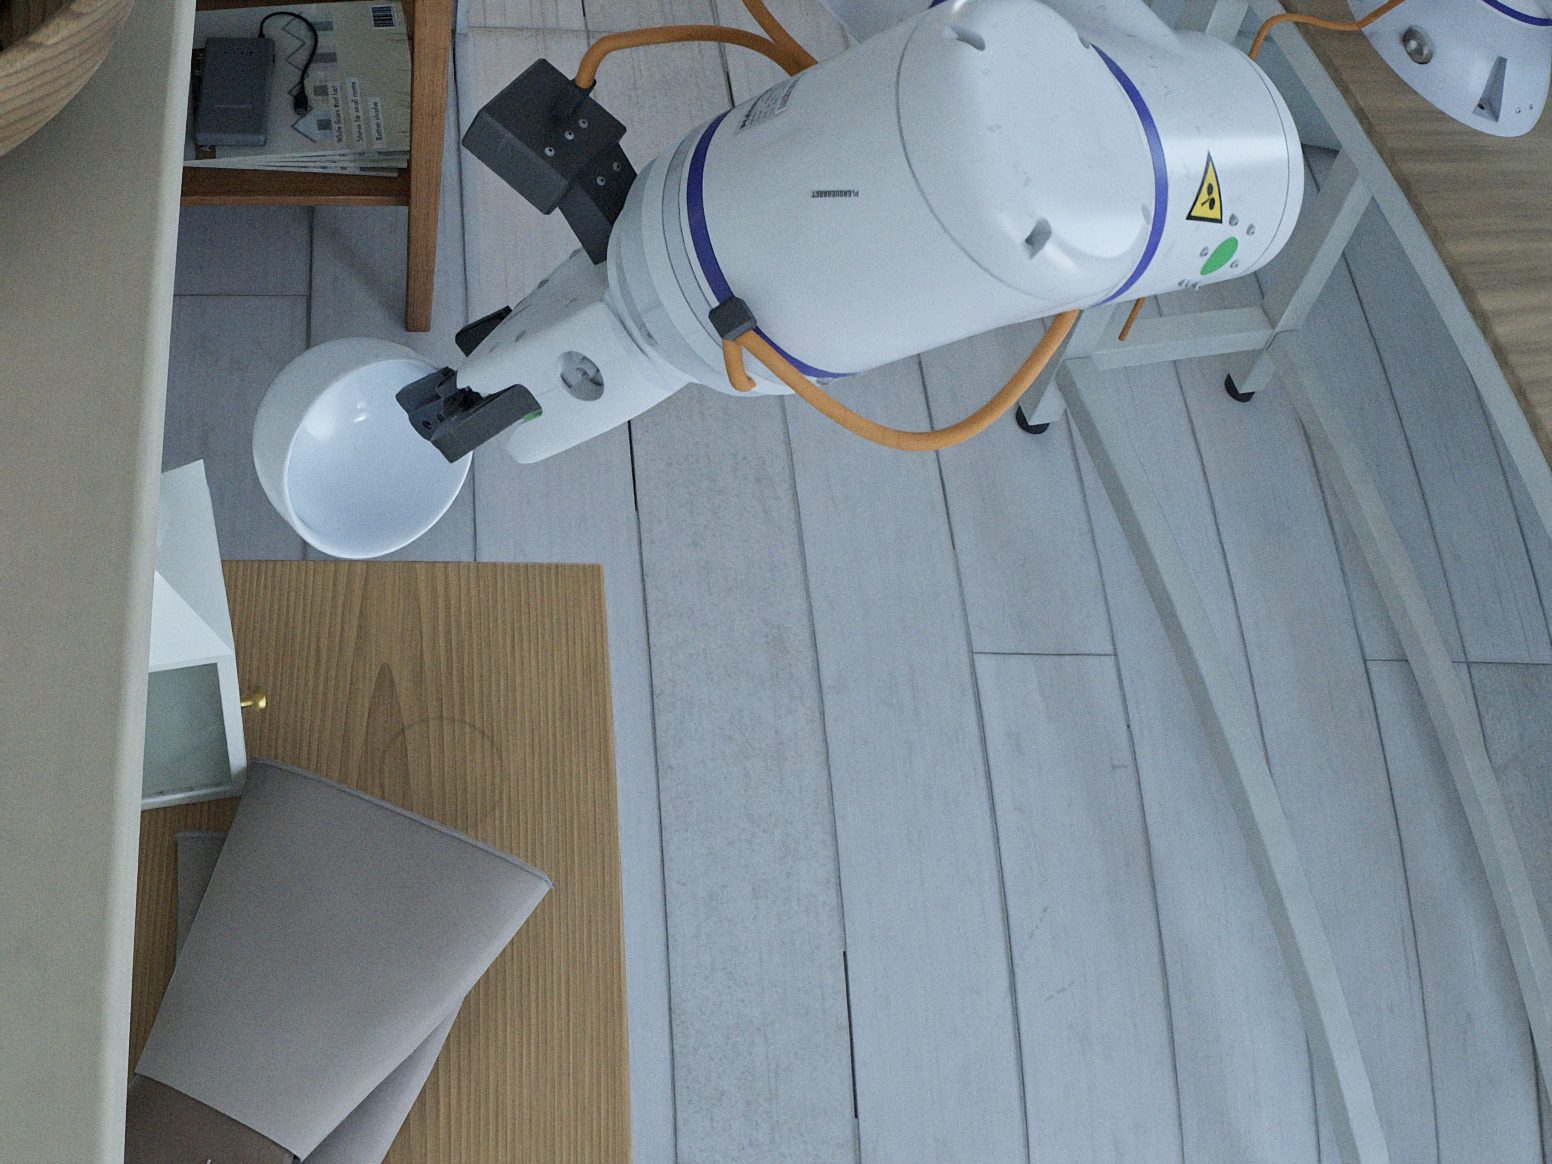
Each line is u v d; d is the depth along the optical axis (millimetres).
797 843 1641
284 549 1782
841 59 550
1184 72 573
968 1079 1539
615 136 667
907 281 540
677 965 1594
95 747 417
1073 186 510
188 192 1762
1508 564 1759
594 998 945
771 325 594
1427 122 1102
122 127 498
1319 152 2031
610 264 661
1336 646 1717
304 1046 866
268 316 1904
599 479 1811
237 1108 855
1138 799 1650
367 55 1815
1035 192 500
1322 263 1623
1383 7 1063
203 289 1922
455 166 1992
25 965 394
